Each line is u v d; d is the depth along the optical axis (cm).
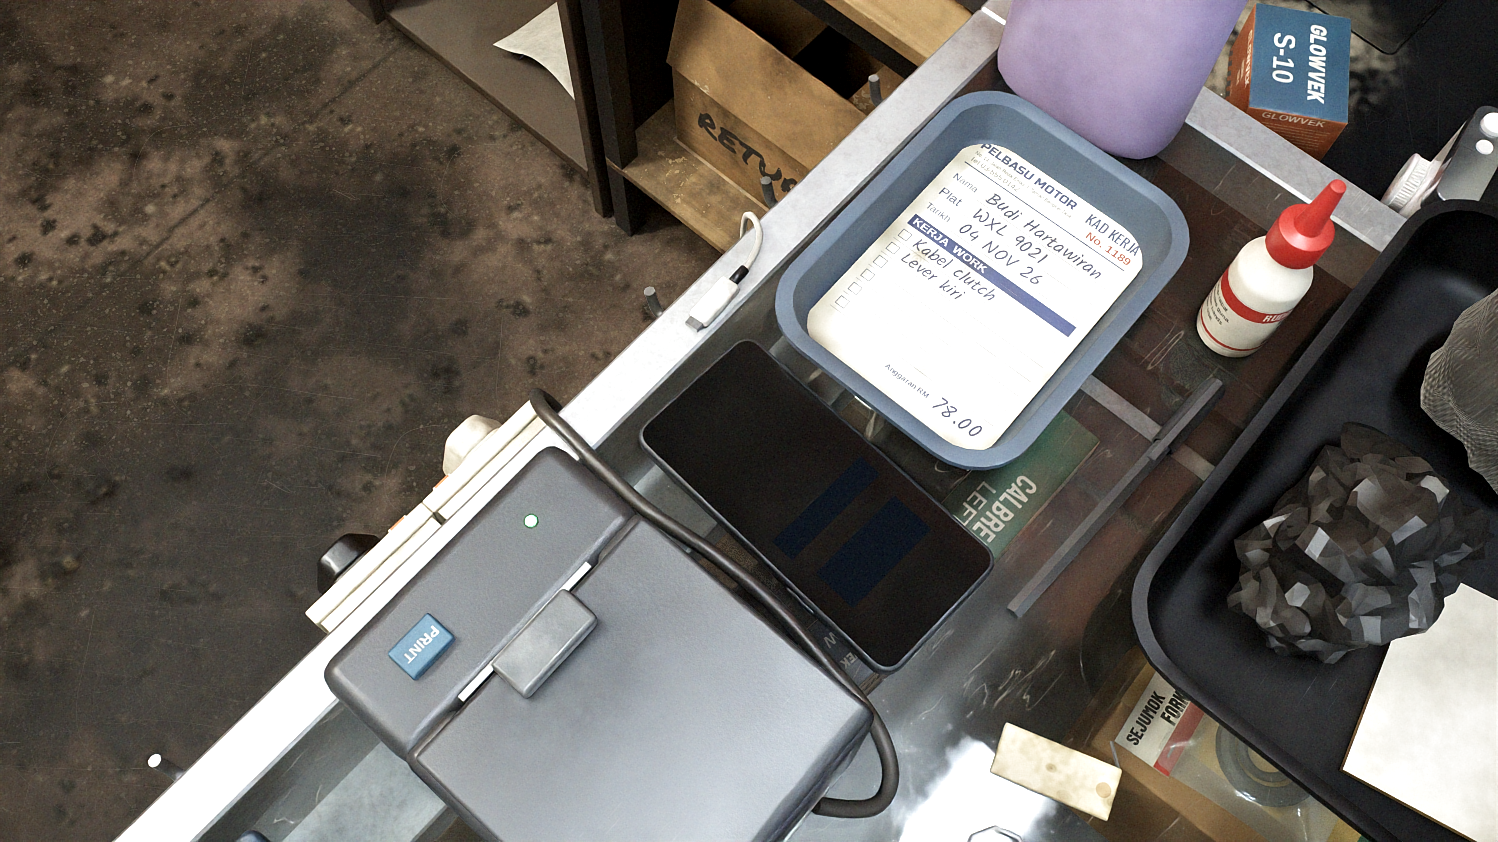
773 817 42.3
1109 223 62.8
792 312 58.2
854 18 105.2
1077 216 62.9
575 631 43.8
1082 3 58.0
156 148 183.9
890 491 57.1
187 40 191.4
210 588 158.6
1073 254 62.1
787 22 153.8
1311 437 58.8
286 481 164.2
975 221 62.8
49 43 191.0
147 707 152.9
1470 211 59.1
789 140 144.7
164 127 185.3
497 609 46.1
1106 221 62.8
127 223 179.0
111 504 162.8
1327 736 53.6
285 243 177.9
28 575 159.1
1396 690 53.9
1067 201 63.3
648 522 46.3
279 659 155.3
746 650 44.4
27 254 177.0
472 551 47.0
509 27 180.6
